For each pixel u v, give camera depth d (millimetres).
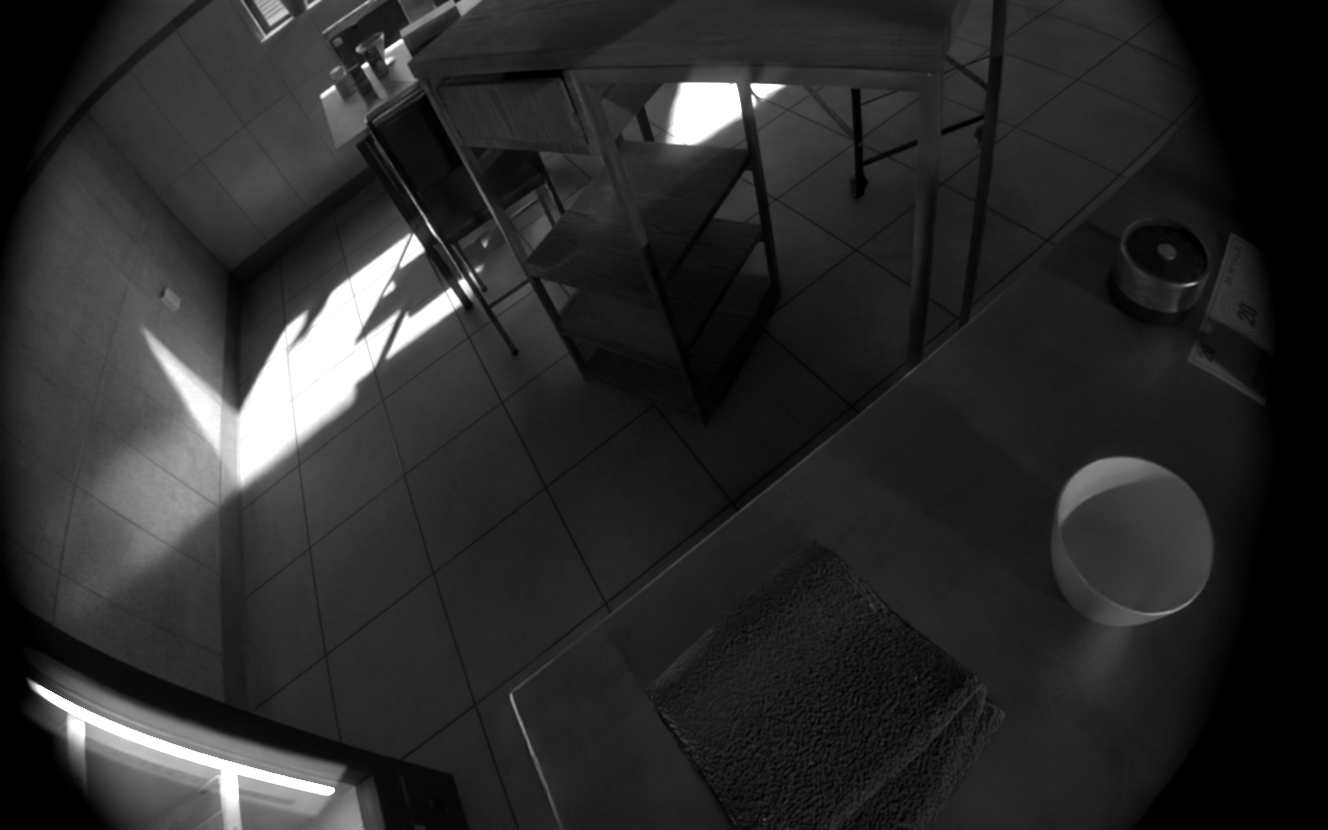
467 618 1524
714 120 2484
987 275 1575
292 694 1566
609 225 1462
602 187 1573
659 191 1472
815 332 1667
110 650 1221
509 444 1822
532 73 1274
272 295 3021
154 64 2443
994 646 317
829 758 297
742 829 291
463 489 1781
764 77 722
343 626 1641
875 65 627
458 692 1414
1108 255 430
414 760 1349
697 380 1629
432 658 1490
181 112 2631
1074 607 293
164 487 1752
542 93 978
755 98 2480
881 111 2147
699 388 1610
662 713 321
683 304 1537
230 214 3028
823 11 675
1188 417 341
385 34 2428
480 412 1947
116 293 2011
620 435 1694
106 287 1961
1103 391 374
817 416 1513
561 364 1946
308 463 2110
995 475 371
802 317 1714
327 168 3173
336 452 2088
